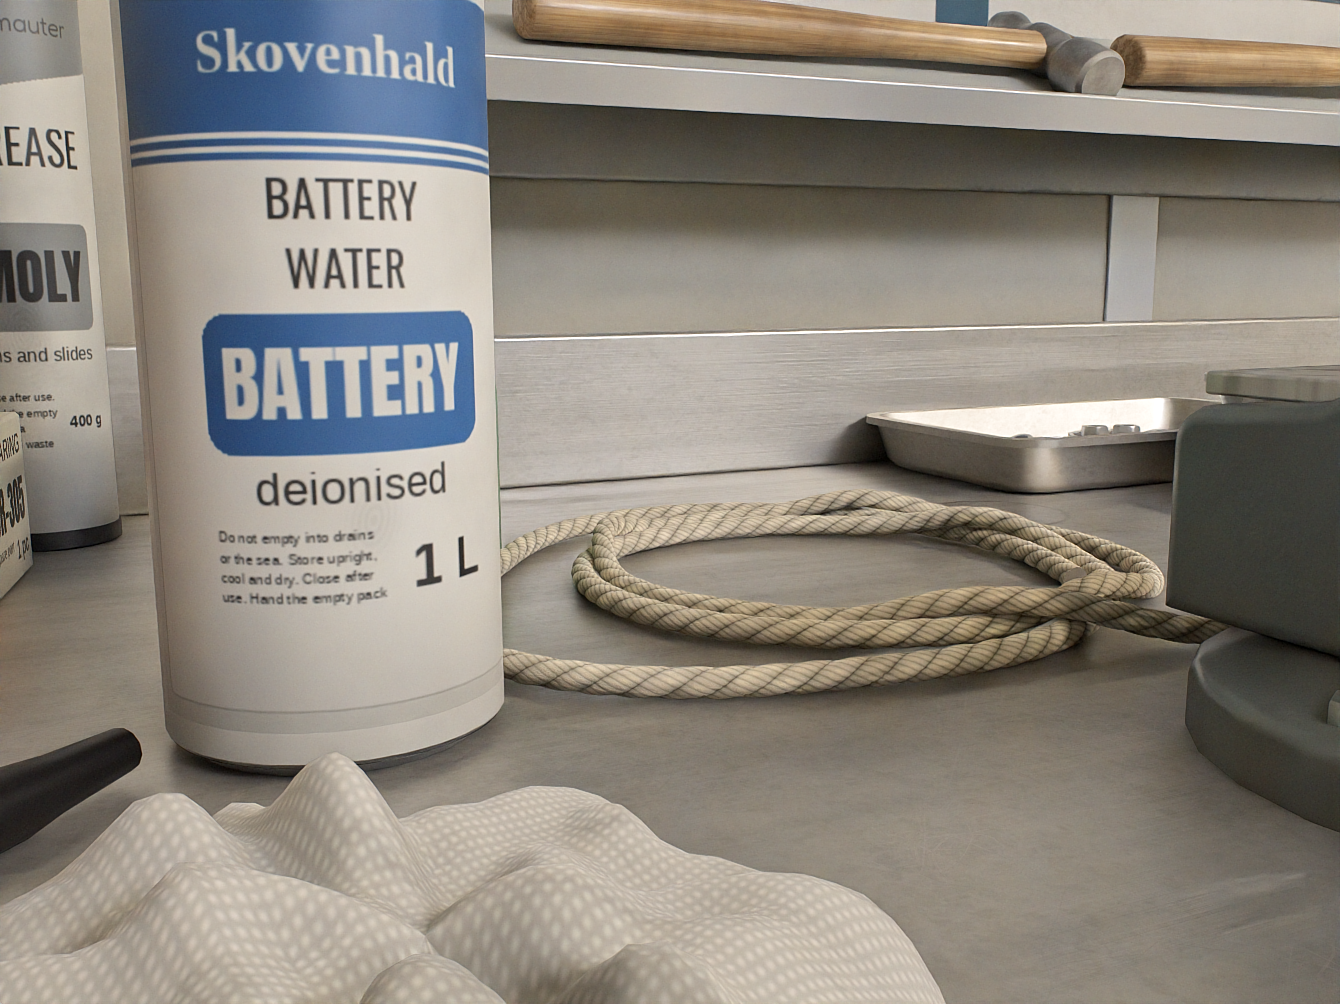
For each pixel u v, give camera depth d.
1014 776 0.277
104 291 0.590
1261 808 0.259
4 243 0.494
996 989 0.194
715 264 0.715
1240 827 0.250
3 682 0.347
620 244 0.690
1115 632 0.390
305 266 0.255
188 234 0.256
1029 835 0.247
